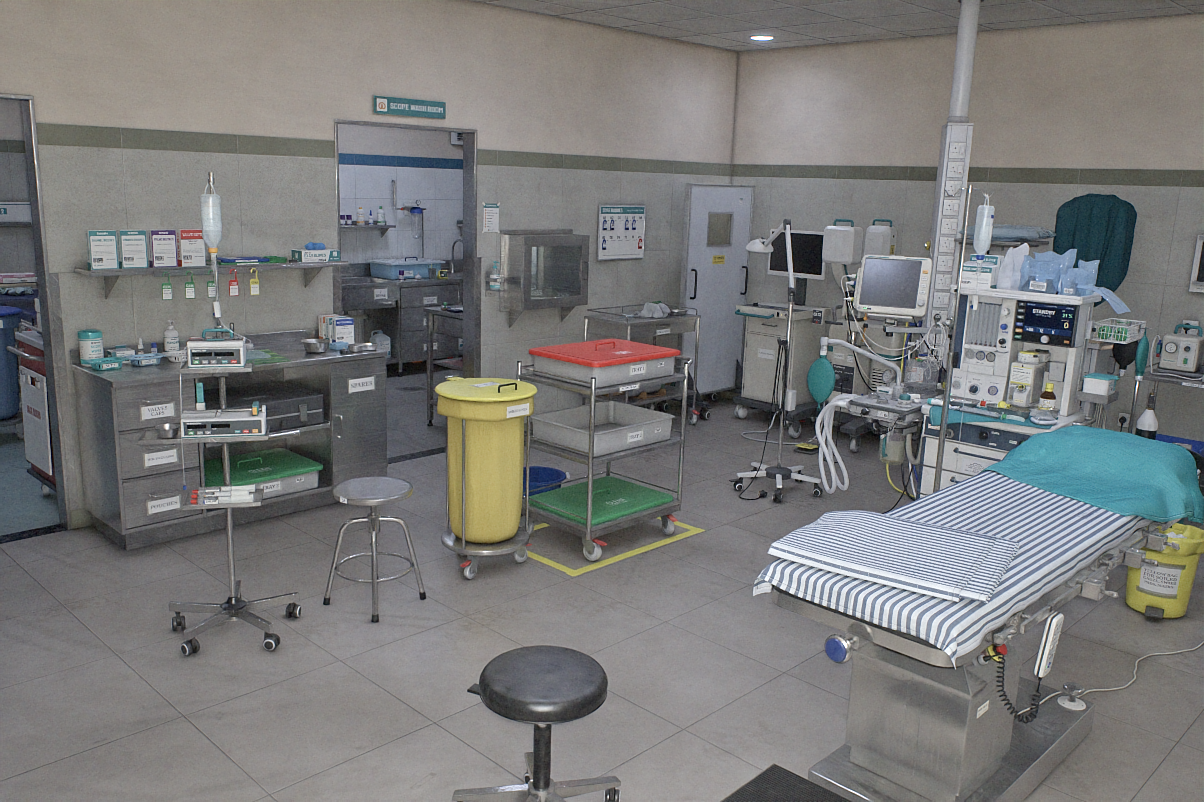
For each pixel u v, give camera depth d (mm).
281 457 5558
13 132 8091
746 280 8190
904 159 7263
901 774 2881
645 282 7829
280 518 5312
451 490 4572
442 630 4058
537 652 2821
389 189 9421
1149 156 6135
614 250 7495
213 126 5211
